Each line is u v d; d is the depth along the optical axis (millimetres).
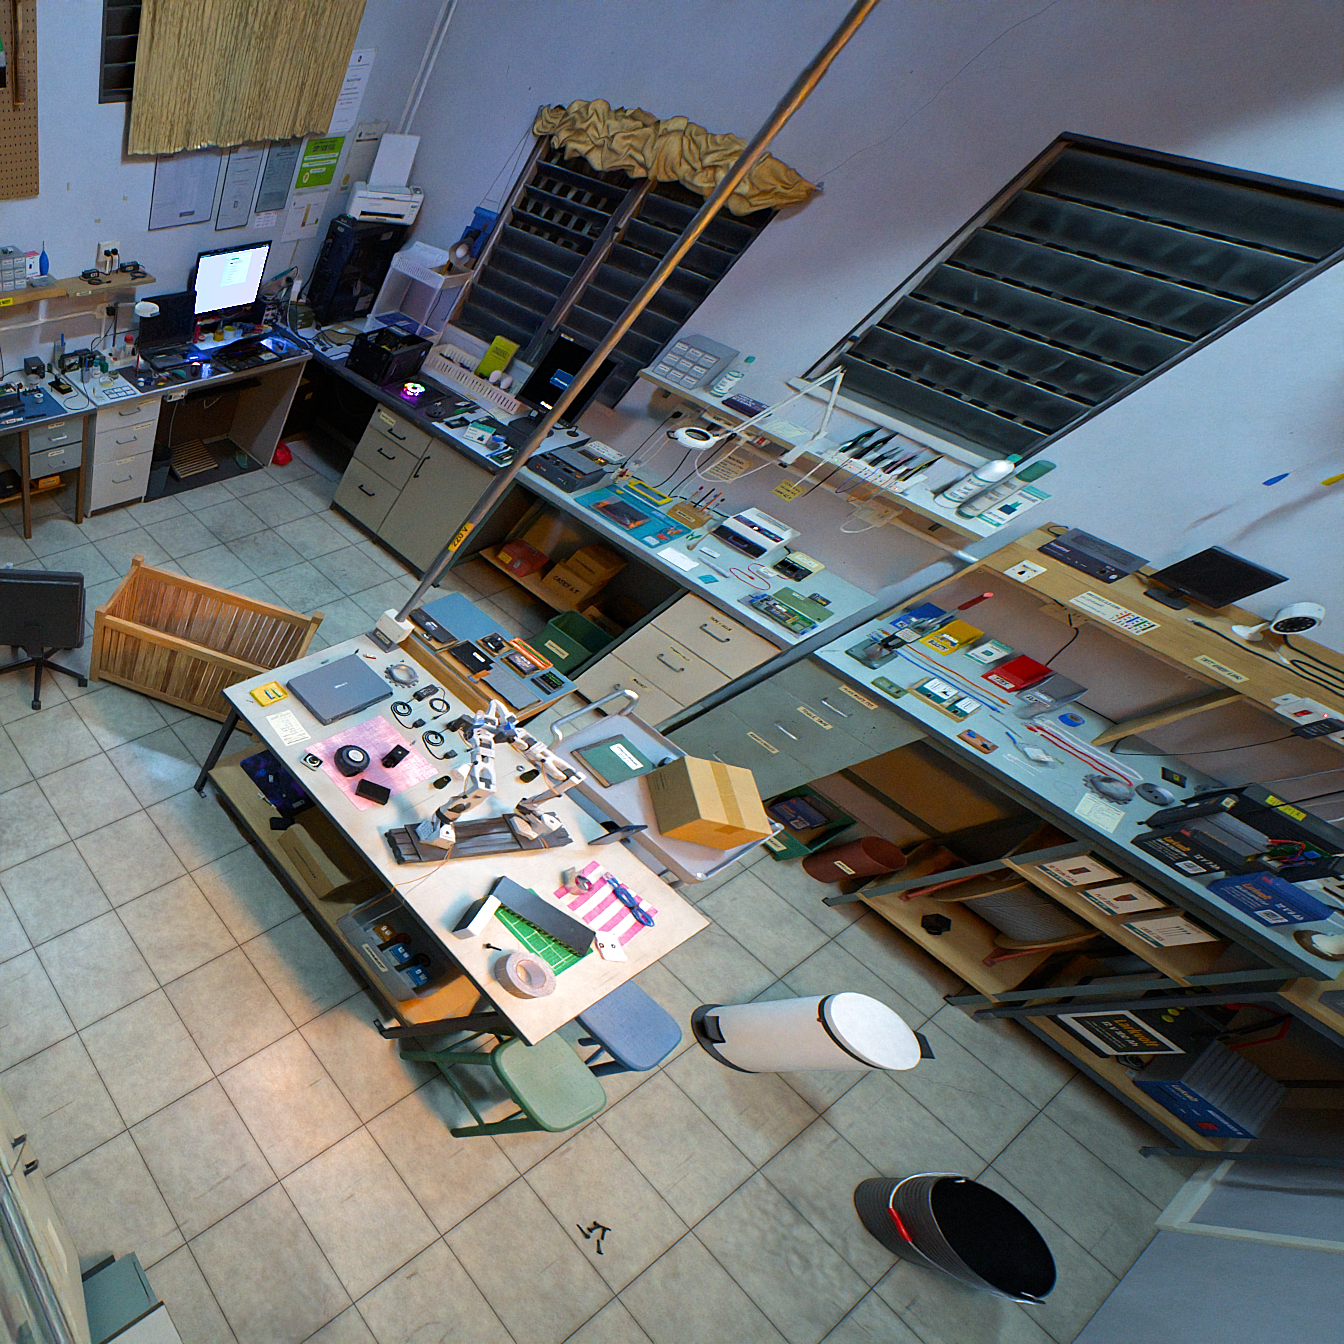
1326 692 1666
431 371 3351
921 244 2021
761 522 2534
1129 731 1960
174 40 2442
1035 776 1953
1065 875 1981
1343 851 1712
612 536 2632
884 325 2959
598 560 3063
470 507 3080
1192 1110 1978
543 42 2595
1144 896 1871
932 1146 2066
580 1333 1787
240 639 3266
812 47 2044
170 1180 1963
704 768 1768
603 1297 1832
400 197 3138
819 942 2441
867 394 2289
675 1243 1907
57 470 3338
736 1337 1791
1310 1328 1580
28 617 2383
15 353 3231
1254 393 1676
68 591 2229
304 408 4180
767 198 2210
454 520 3182
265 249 3290
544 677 2073
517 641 2181
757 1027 2070
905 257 2057
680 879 1737
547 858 1788
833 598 2421
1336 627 1710
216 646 3070
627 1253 1891
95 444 3324
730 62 2200
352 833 1817
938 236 1988
